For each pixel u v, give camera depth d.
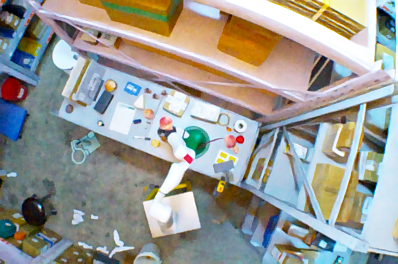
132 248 2.367
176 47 0.997
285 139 1.450
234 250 2.453
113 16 0.939
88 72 1.436
